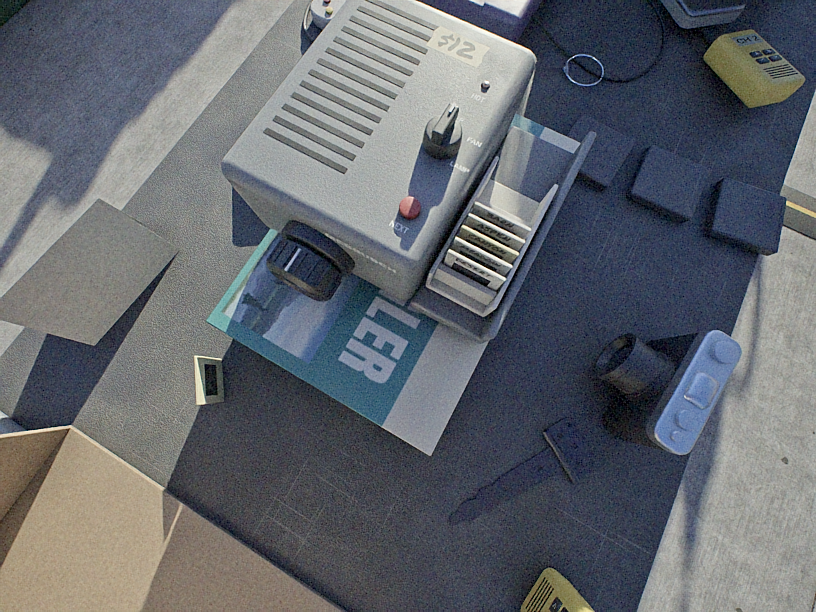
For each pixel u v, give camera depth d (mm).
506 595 339
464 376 327
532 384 386
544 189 339
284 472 365
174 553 343
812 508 1026
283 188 248
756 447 1064
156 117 1337
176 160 451
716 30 502
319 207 244
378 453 369
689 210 420
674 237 427
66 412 378
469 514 354
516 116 394
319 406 380
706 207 436
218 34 1431
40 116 1338
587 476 364
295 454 369
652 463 367
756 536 1008
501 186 329
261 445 371
